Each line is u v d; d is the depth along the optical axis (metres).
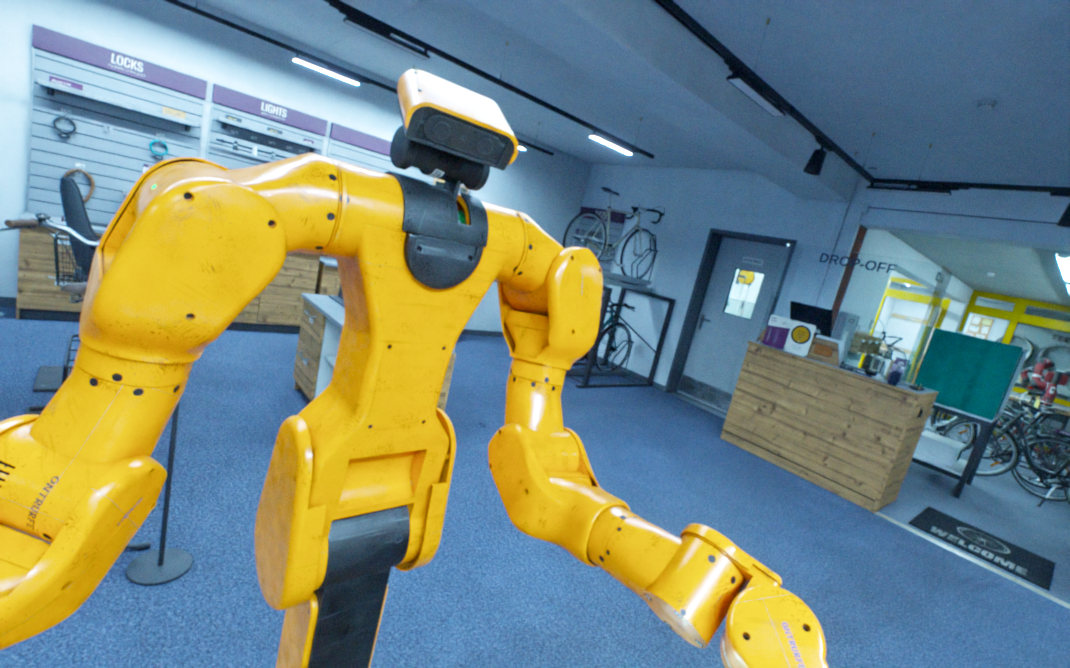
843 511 3.921
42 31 3.768
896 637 2.489
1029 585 3.391
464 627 1.923
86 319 0.408
